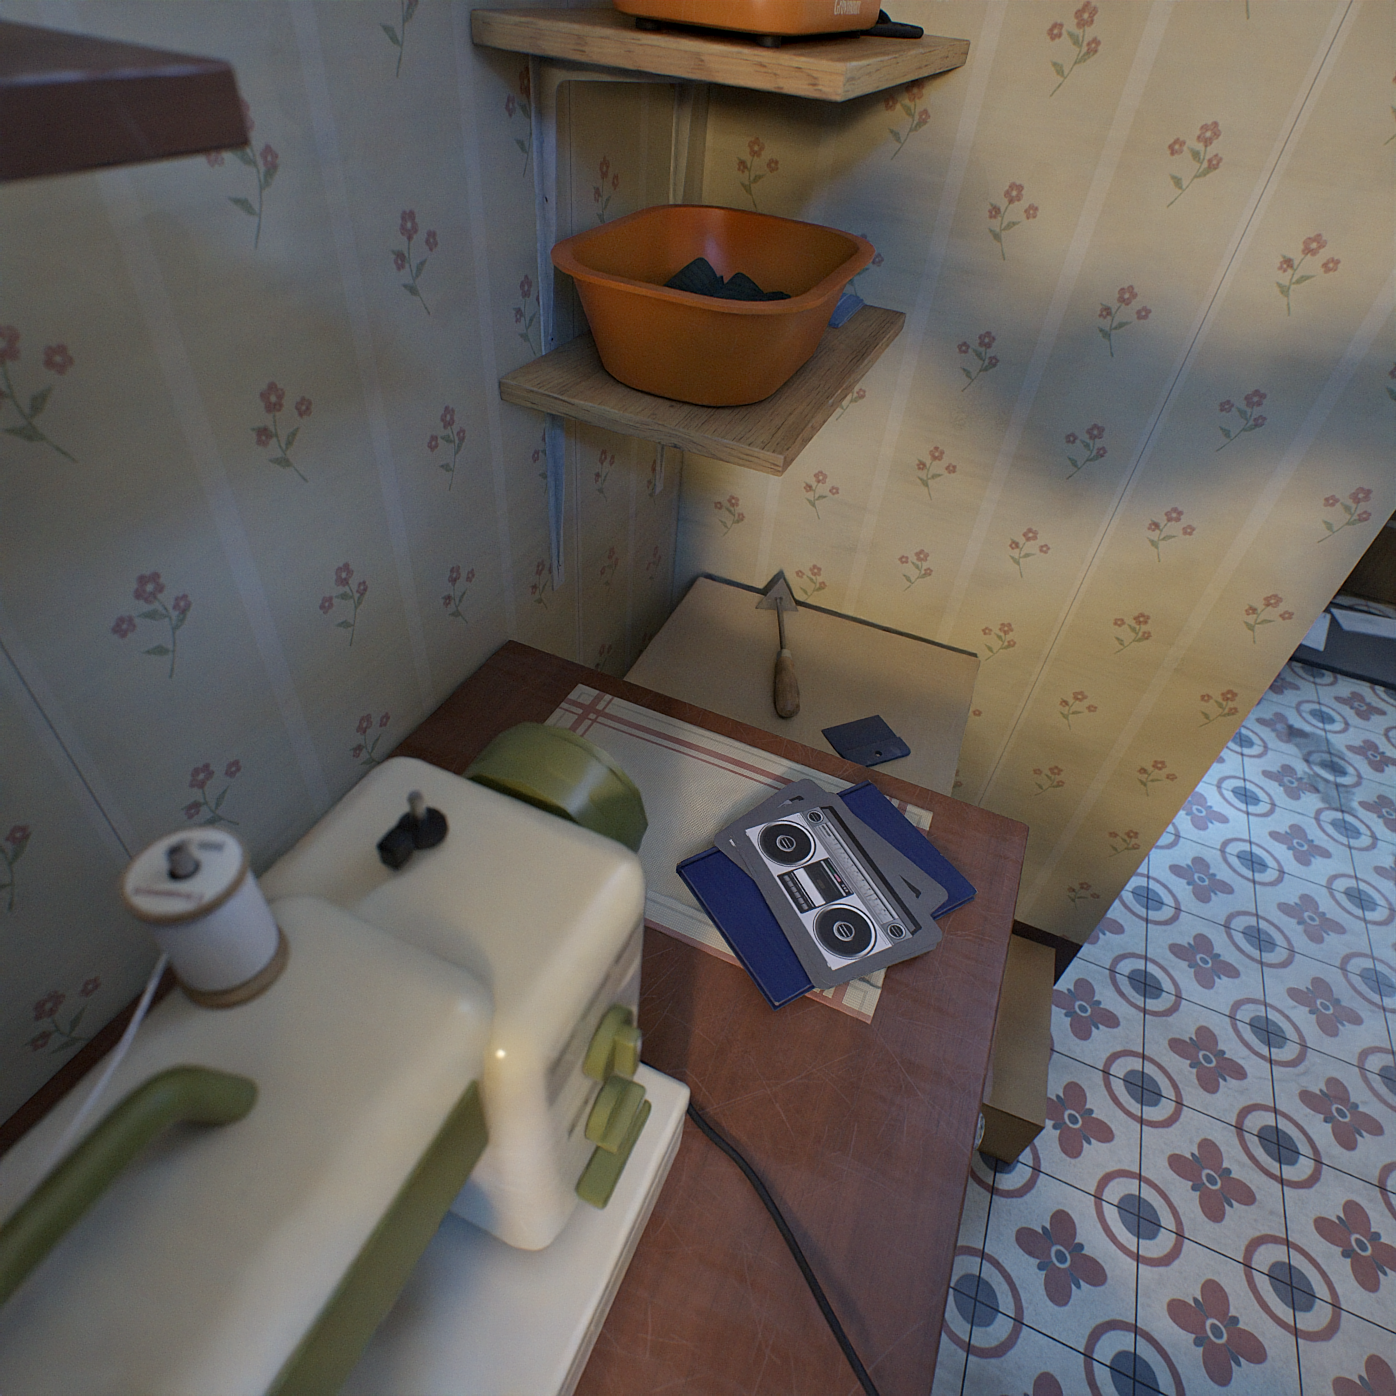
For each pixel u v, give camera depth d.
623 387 0.683
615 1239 0.384
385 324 0.545
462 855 0.296
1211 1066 1.355
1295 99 0.685
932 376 0.926
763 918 0.596
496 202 0.607
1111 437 0.890
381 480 0.590
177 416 0.433
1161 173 0.746
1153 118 0.727
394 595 0.646
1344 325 0.757
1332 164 0.699
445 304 0.592
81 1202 0.175
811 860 0.636
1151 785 1.124
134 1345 0.182
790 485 1.075
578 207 0.704
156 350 0.411
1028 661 1.088
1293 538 0.877
